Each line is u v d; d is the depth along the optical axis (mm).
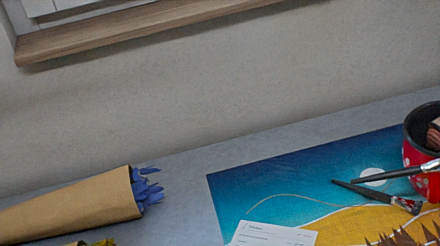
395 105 1360
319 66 1327
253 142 1345
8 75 1202
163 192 1268
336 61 1328
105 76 1243
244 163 1295
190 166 1318
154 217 1215
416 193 1144
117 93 1271
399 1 1272
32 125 1277
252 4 1180
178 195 1253
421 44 1344
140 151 1367
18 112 1253
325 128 1340
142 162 1385
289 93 1353
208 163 1315
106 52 1213
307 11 1245
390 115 1336
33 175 1349
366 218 1118
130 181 1261
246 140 1354
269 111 1371
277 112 1376
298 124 1367
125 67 1240
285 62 1305
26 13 1178
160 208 1232
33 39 1200
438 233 1063
